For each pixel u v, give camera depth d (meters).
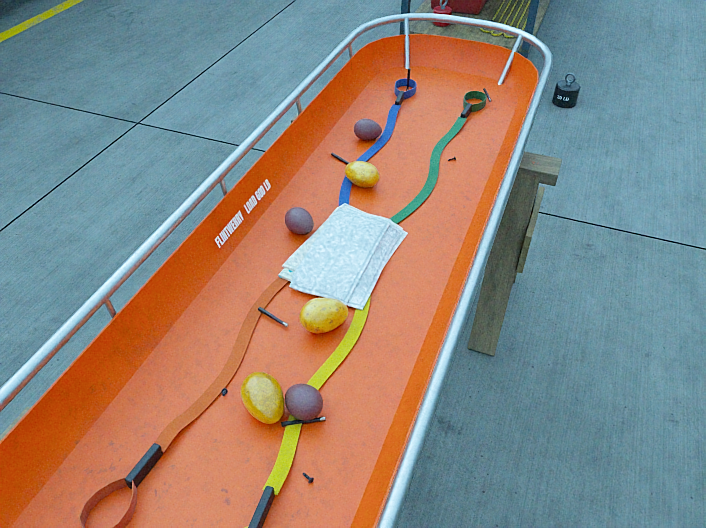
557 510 1.632
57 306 2.162
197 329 1.210
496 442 1.780
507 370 1.972
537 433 1.803
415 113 1.848
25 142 2.952
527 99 1.845
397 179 1.594
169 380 1.119
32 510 0.936
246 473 0.986
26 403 1.865
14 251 2.373
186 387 1.108
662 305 2.190
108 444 1.022
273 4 4.308
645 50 3.792
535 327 2.108
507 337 2.074
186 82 3.425
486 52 2.008
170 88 3.371
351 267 1.304
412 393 1.072
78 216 2.536
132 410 1.071
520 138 1.461
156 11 4.193
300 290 1.276
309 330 1.176
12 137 2.984
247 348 1.176
